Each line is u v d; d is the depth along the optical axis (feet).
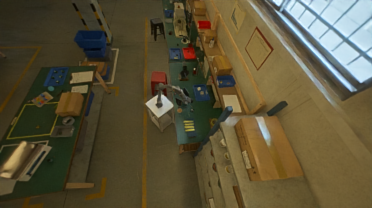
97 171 6.983
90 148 6.960
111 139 7.878
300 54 2.769
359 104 1.979
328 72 2.460
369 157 1.831
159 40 13.130
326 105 2.276
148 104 6.756
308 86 2.537
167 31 9.892
